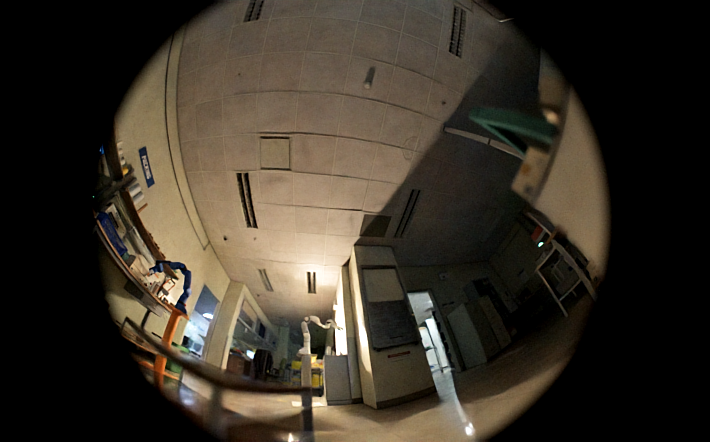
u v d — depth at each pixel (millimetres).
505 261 3862
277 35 1073
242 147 1973
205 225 2693
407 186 2655
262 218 2763
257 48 1133
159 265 1123
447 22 931
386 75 1600
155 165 1202
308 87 1633
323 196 2637
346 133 2077
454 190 2775
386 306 2271
